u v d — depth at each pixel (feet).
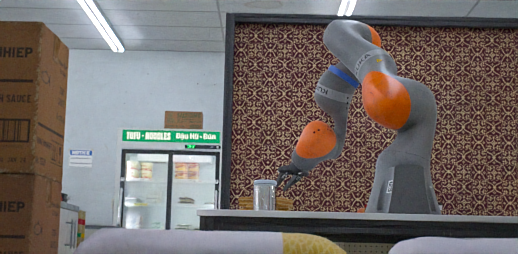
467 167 13.320
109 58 35.387
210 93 35.115
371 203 9.358
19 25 6.129
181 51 35.379
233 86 13.585
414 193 9.055
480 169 13.312
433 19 13.551
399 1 27.923
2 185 5.965
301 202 13.290
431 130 9.499
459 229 9.031
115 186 31.977
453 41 13.623
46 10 29.985
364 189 13.301
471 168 13.317
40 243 6.147
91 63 35.365
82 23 31.542
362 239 13.016
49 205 6.365
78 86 35.227
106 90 35.187
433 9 28.696
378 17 13.573
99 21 30.551
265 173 13.369
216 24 31.226
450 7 28.434
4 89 6.061
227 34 13.580
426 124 9.474
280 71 13.606
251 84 13.584
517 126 13.400
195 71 35.260
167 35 32.920
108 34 32.308
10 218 5.928
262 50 13.663
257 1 28.311
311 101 13.524
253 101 13.543
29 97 6.046
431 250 5.310
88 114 35.048
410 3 28.101
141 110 35.045
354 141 13.416
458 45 13.612
